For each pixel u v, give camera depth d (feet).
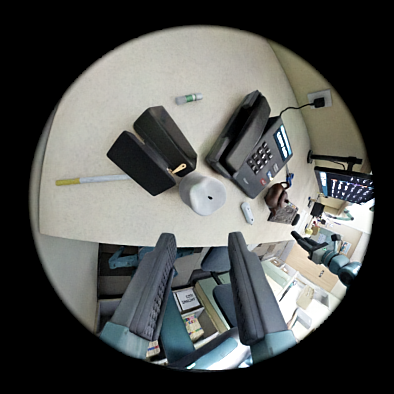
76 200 0.467
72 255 0.871
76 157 0.420
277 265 9.458
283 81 0.969
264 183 1.045
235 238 0.277
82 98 0.353
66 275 0.739
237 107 0.764
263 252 8.950
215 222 1.036
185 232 0.893
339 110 0.971
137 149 0.425
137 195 0.630
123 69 0.391
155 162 0.471
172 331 1.521
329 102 0.950
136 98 0.472
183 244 0.920
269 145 0.832
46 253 0.463
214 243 1.126
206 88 0.625
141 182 0.556
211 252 2.535
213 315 3.537
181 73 0.525
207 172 0.829
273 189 1.221
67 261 0.763
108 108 0.427
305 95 1.081
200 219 0.931
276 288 5.696
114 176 0.521
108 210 0.567
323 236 30.310
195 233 0.951
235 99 0.753
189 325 3.097
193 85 0.582
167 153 0.473
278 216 1.703
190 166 0.519
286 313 5.406
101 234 0.577
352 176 0.914
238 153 0.672
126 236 0.660
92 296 1.905
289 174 1.533
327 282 8.502
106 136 0.464
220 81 0.651
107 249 2.713
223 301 1.916
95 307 2.265
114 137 0.484
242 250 0.238
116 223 0.608
